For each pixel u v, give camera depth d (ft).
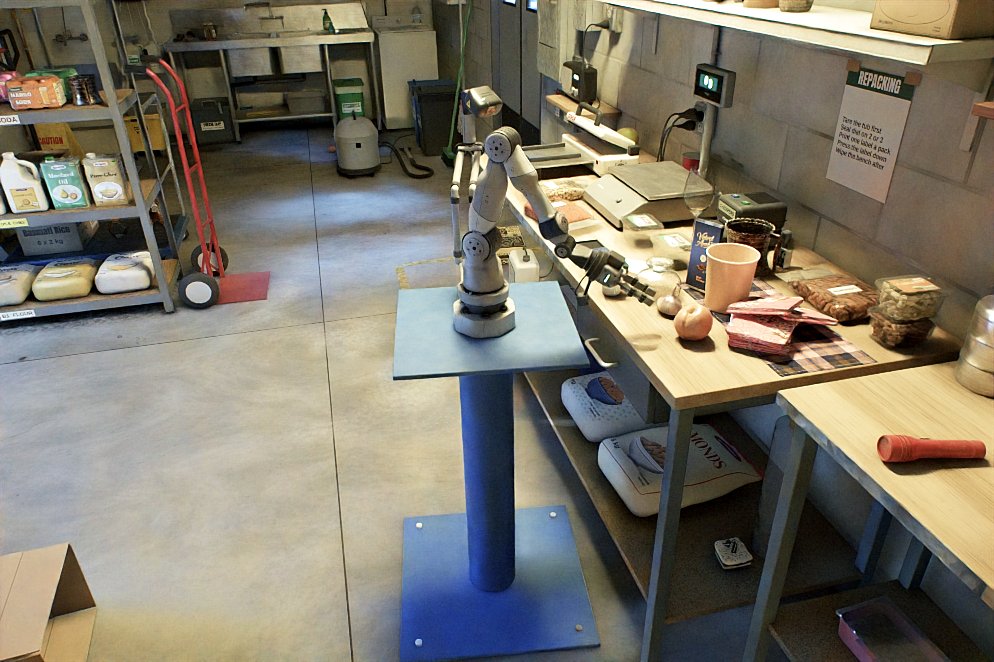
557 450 8.673
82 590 6.628
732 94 6.748
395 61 22.035
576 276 6.053
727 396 4.554
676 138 8.616
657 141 9.110
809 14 5.366
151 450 8.855
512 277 12.180
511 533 6.546
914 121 5.164
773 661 6.124
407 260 13.871
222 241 14.962
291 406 9.618
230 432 9.141
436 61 22.326
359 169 18.364
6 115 10.182
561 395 8.163
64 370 10.566
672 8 6.575
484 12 16.821
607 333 5.563
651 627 5.674
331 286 12.910
